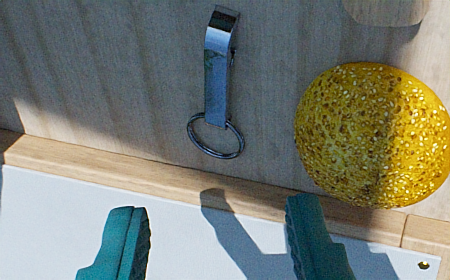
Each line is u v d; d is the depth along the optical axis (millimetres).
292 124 275
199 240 321
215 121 271
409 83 229
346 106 225
